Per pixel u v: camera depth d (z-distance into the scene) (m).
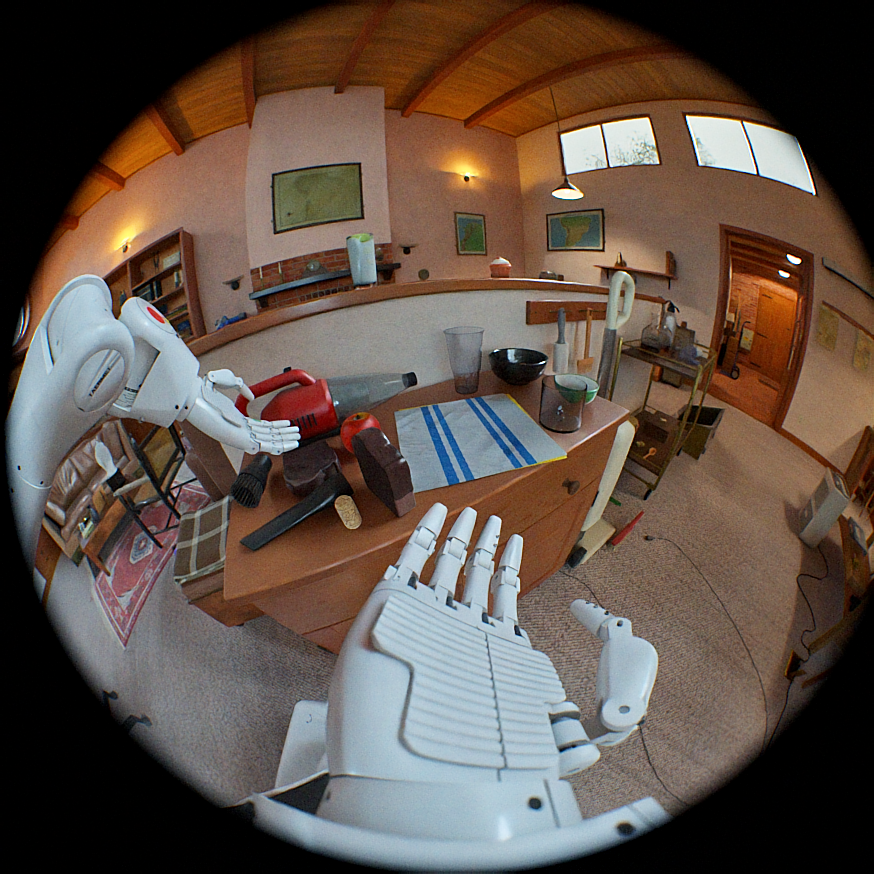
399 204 2.788
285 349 0.467
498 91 1.370
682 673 0.395
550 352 0.893
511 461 0.393
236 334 0.376
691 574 0.745
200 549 0.581
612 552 0.969
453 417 0.520
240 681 0.432
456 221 3.295
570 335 0.913
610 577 0.866
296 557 0.255
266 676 0.499
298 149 1.353
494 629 0.089
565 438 0.438
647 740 0.221
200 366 0.366
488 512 0.385
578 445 0.422
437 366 0.686
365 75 0.812
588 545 0.942
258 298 2.012
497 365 0.604
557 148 2.350
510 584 0.140
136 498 0.771
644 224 2.135
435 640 0.062
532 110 1.765
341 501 0.281
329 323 0.495
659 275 2.277
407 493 0.296
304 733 0.214
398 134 2.075
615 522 1.108
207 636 0.544
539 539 0.576
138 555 0.724
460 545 0.149
